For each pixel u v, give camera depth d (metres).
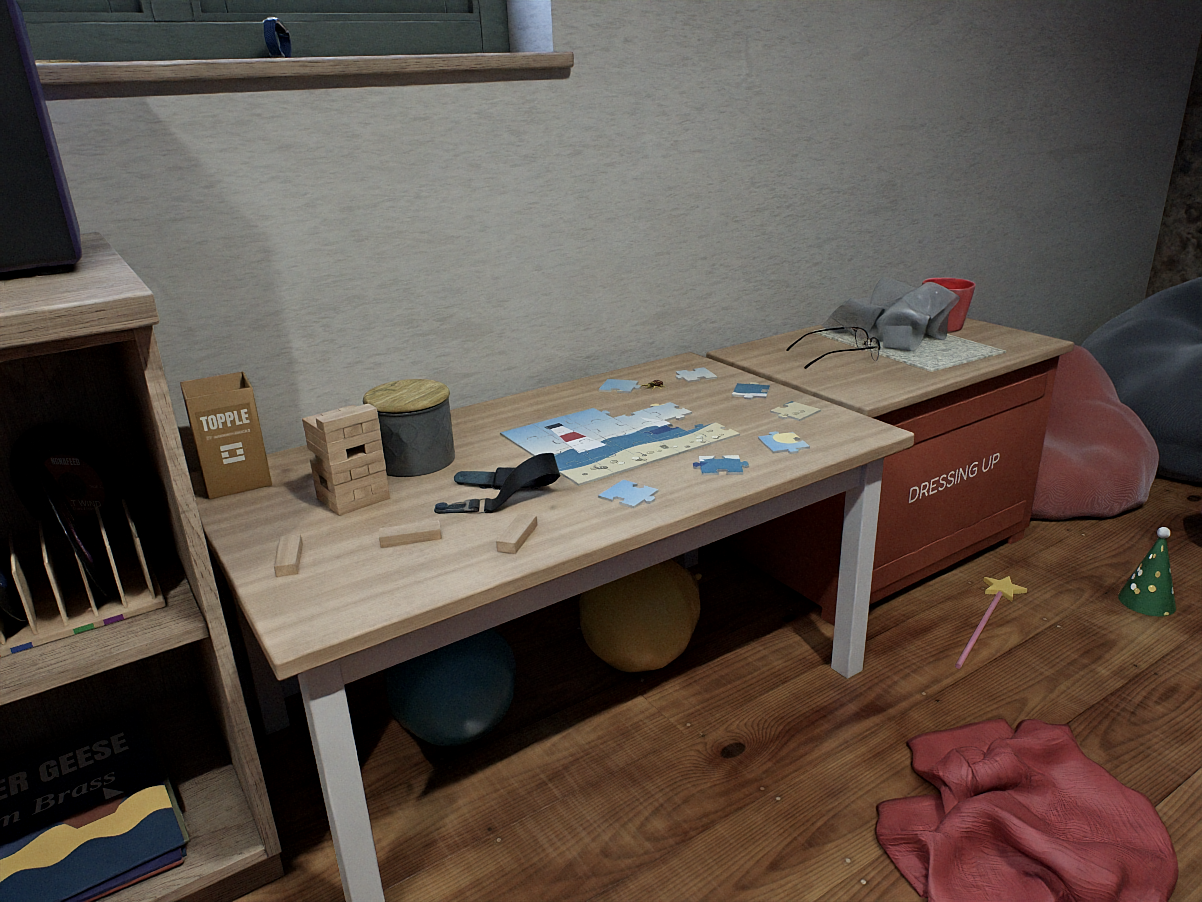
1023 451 1.838
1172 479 2.216
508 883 1.178
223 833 1.146
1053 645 1.611
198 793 1.212
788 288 1.946
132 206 1.200
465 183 1.454
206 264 1.274
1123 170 2.550
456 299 1.511
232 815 1.174
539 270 1.583
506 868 1.200
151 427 0.965
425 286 1.472
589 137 1.554
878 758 1.366
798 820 1.259
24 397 1.166
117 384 1.223
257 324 1.340
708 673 1.570
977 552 1.922
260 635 0.930
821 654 1.610
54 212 0.882
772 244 1.878
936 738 1.392
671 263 1.743
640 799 1.305
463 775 1.362
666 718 1.465
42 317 0.777
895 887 1.152
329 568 1.050
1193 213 2.671
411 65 1.327
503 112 1.452
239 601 1.009
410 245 1.435
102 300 0.799
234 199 1.268
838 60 1.818
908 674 1.550
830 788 1.312
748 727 1.439
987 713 1.451
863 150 1.940
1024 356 1.697
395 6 1.468
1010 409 1.757
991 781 1.248
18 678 0.916
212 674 1.145
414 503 1.202
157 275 1.244
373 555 1.075
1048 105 2.258
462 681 1.318
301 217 1.327
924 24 1.922
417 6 1.488
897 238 2.095
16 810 1.162
